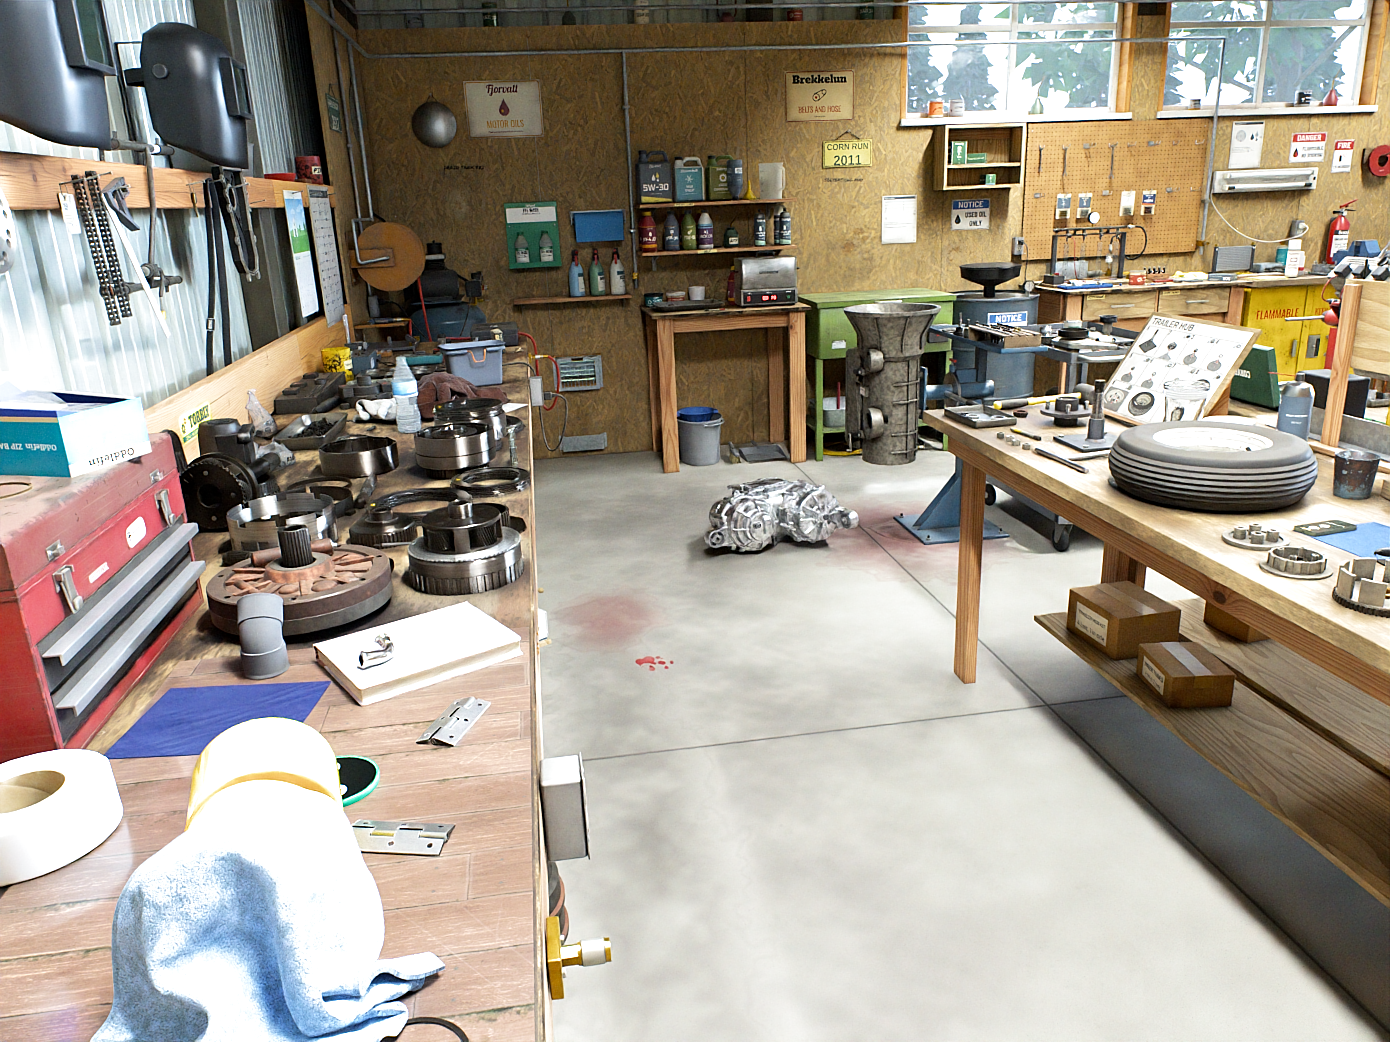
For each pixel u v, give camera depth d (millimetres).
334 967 755
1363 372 4772
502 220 5797
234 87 2420
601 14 5683
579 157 5761
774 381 6295
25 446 1272
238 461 1944
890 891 2260
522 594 1571
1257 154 6385
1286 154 6420
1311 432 2576
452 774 1075
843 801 2602
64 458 1261
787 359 6305
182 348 2735
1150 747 2788
